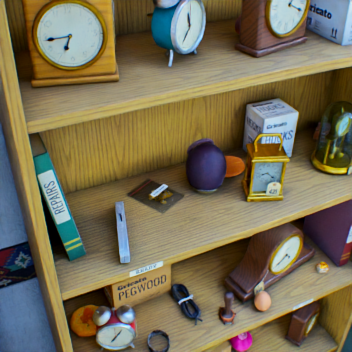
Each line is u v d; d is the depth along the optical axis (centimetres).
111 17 69.5
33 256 105.4
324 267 134.6
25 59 83.3
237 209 104.1
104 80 74.3
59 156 102.7
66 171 105.5
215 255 141.5
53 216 83.4
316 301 155.1
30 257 115.8
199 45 89.0
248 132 119.8
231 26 98.8
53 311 85.4
